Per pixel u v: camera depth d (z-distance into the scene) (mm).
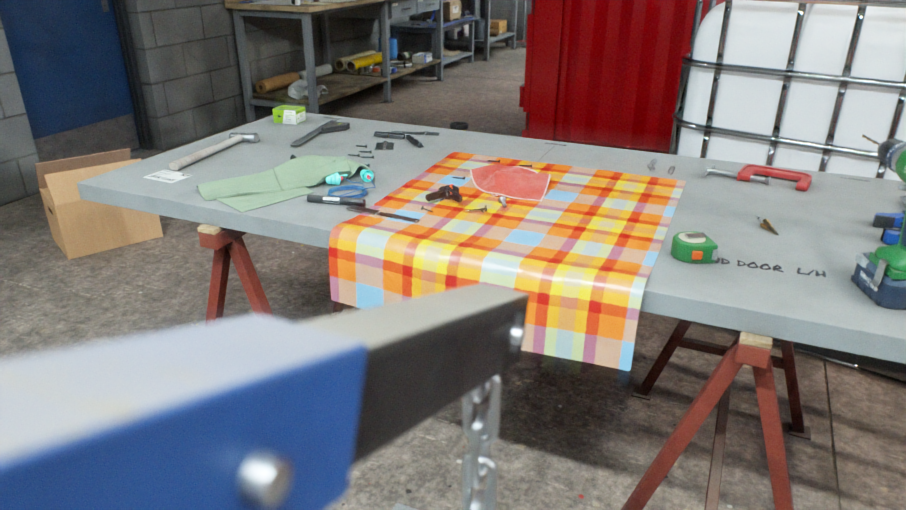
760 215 1481
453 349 457
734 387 2220
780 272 1228
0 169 3662
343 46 6466
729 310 1120
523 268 1245
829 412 2114
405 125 2187
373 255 1358
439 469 1874
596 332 1214
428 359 418
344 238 1383
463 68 7665
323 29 6030
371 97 6256
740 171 1691
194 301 2737
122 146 4539
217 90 5045
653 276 1212
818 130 2144
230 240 1569
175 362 249
